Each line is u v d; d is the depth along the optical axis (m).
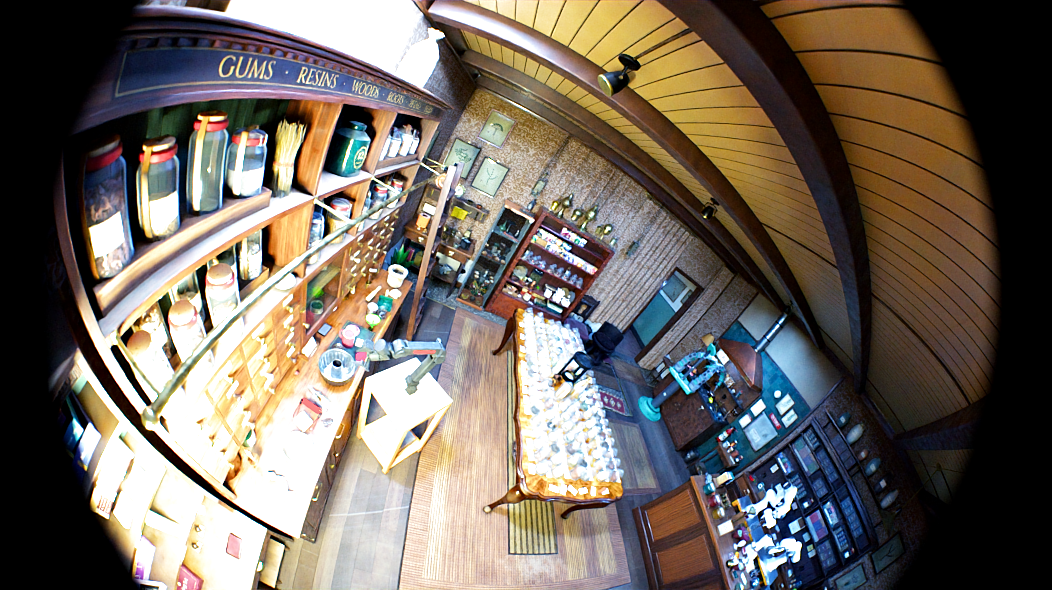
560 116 2.768
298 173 0.680
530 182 3.623
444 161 3.384
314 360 1.289
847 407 1.645
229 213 0.401
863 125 0.194
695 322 4.898
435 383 1.689
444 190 2.005
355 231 1.281
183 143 0.231
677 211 3.382
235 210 0.420
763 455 2.586
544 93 1.873
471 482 2.021
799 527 1.382
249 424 0.645
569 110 1.950
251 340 0.624
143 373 0.122
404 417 1.375
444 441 2.234
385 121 1.013
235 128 0.388
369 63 0.533
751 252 2.443
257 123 0.464
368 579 0.954
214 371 0.424
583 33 0.779
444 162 3.394
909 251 0.228
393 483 1.677
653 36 0.564
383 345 1.147
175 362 0.318
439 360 1.410
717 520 1.583
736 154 0.944
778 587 0.887
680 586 1.302
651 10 0.440
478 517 1.768
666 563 1.618
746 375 3.161
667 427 4.123
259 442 0.760
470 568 1.356
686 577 1.339
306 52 0.319
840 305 1.078
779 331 3.214
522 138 3.304
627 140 2.077
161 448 0.246
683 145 1.224
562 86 1.670
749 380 3.077
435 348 1.354
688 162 1.274
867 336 0.782
